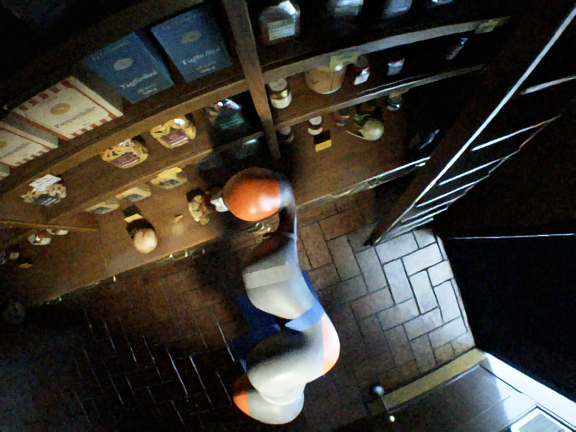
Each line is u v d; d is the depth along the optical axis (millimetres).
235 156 1246
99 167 925
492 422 1218
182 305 2069
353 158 1282
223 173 1270
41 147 573
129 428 1930
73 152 603
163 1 340
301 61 632
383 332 2060
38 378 1956
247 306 2062
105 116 588
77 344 2011
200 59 564
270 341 626
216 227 1243
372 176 1273
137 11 336
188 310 2066
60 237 1229
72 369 1981
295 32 612
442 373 1910
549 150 924
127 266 1218
